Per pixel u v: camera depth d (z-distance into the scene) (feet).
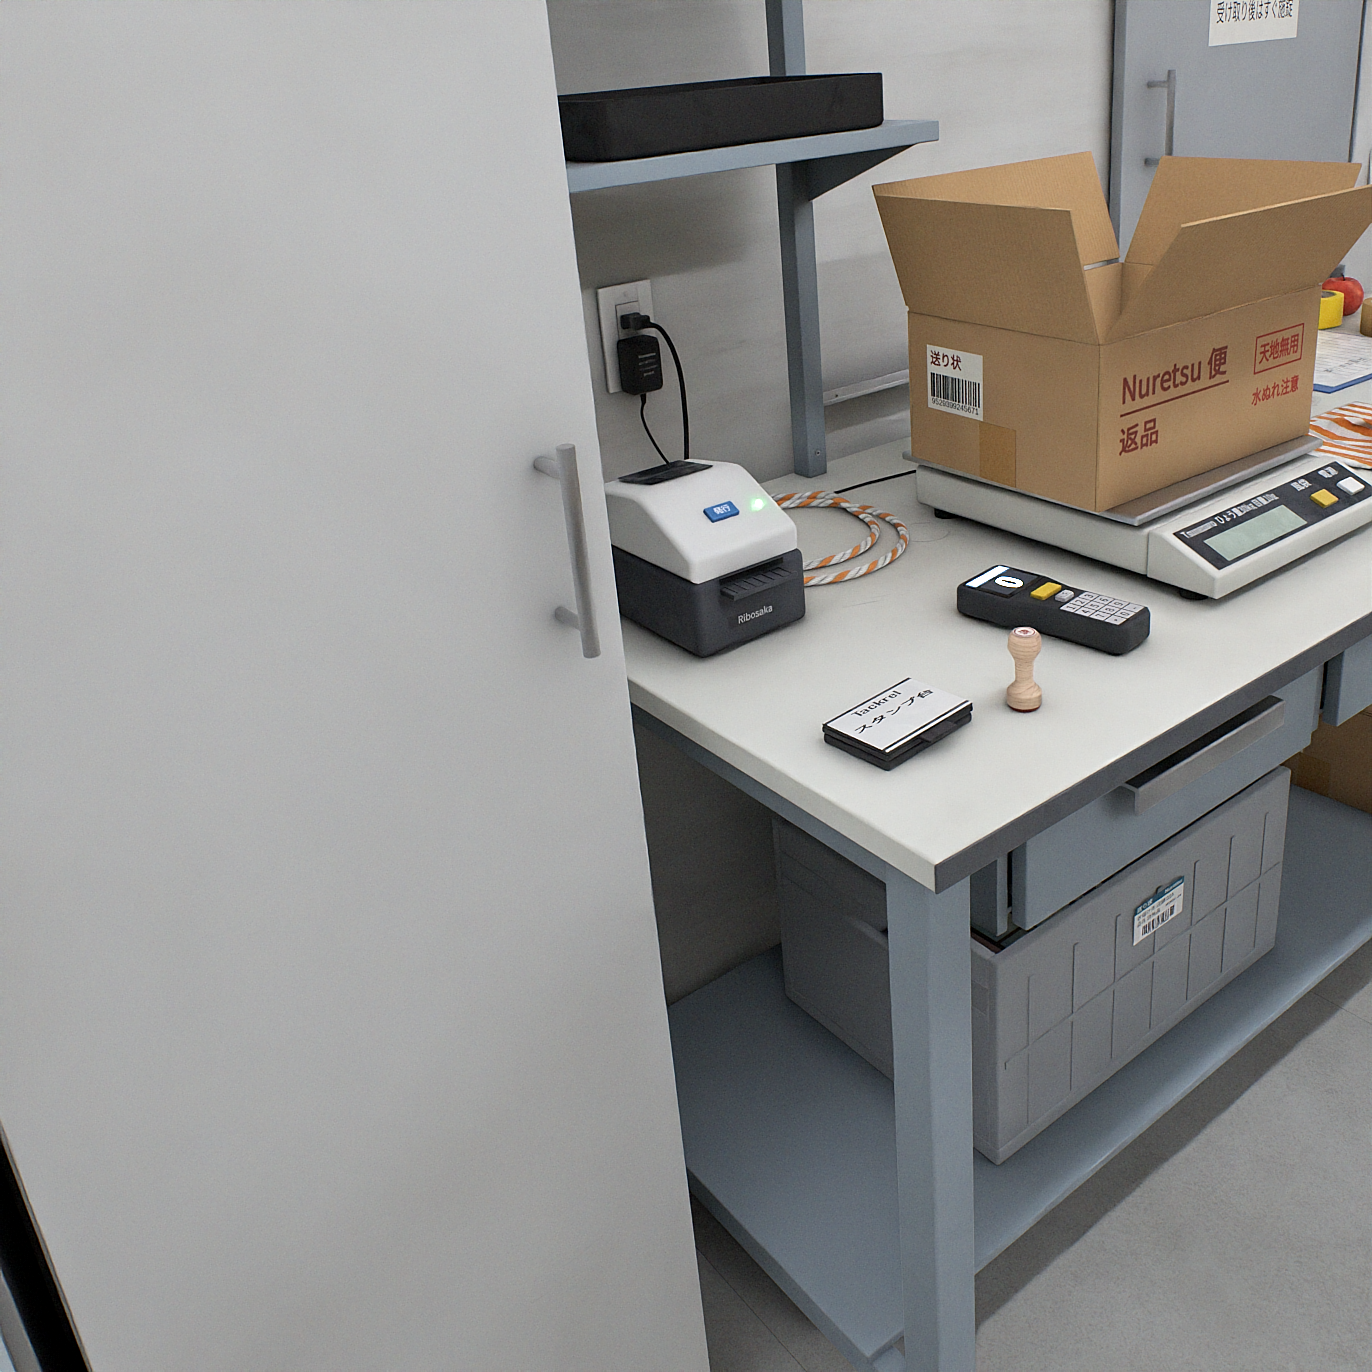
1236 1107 5.436
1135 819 3.443
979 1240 4.325
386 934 2.911
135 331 2.280
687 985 5.984
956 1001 3.207
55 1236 2.606
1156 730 3.243
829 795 3.067
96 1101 2.589
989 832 2.892
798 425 5.199
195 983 2.656
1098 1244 4.876
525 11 2.574
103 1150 2.624
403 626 2.746
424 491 2.698
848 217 5.430
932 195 4.560
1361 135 7.732
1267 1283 4.682
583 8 4.463
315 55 2.350
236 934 2.686
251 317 2.396
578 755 3.121
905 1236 3.550
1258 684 3.476
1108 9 6.096
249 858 2.661
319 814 2.734
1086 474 3.988
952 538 4.535
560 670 3.026
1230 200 4.724
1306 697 3.879
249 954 2.715
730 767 3.642
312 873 2.759
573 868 3.199
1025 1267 4.806
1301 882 5.959
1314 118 7.212
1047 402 4.038
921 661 3.678
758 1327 4.654
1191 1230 4.905
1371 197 4.028
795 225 4.876
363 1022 2.932
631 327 4.804
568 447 2.723
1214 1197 5.034
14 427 2.200
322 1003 2.854
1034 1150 4.653
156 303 2.289
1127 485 4.043
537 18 2.593
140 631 2.413
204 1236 2.817
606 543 3.016
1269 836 5.265
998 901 3.240
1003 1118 4.533
